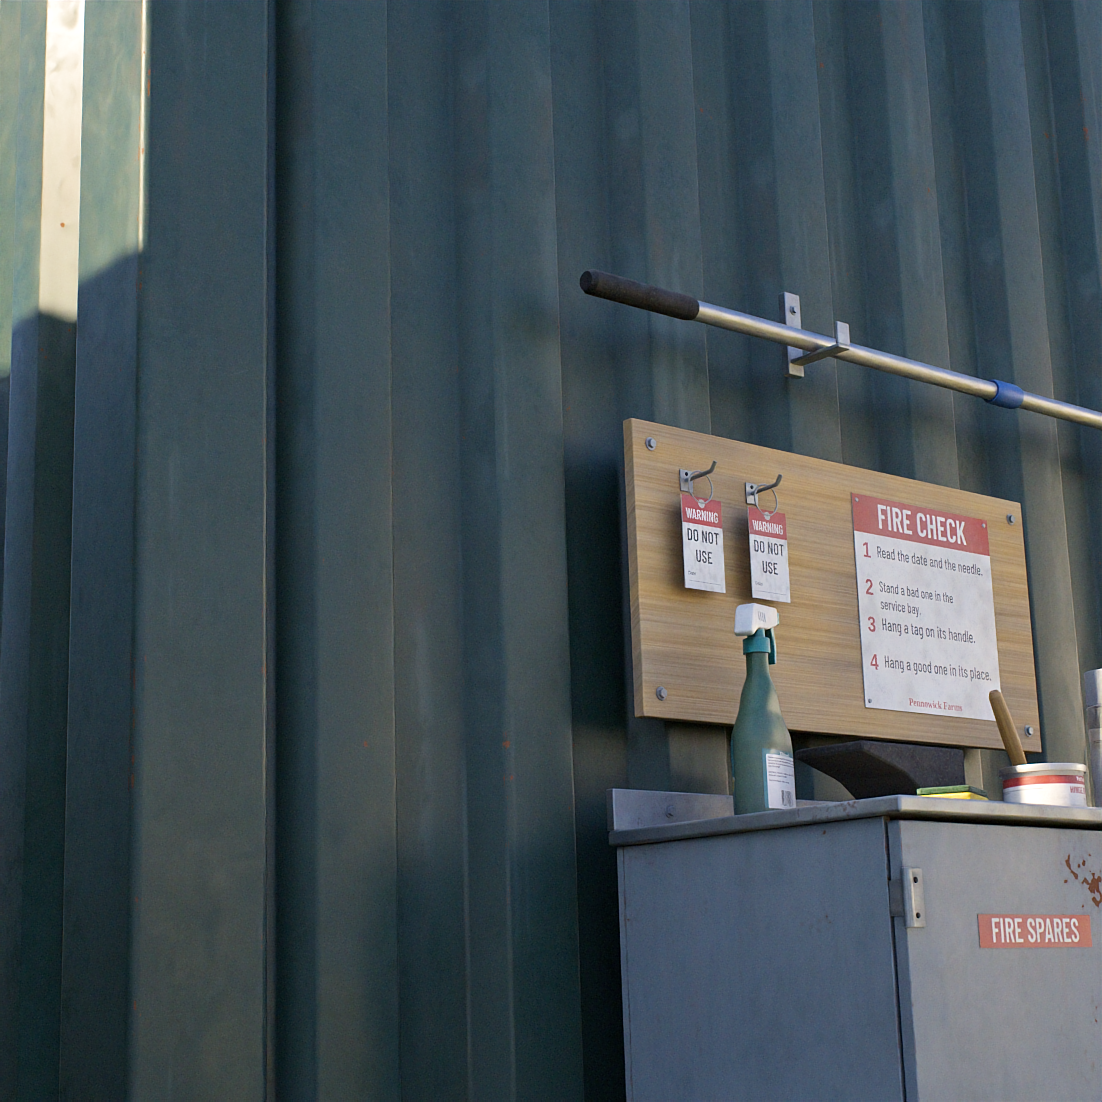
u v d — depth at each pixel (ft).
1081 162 11.381
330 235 7.711
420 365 8.069
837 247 9.975
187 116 7.353
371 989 7.181
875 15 10.349
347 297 7.707
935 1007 6.753
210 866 6.823
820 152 9.799
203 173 7.351
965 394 10.435
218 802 6.890
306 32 7.864
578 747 8.234
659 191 8.980
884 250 10.074
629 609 8.533
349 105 7.898
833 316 9.850
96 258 7.387
